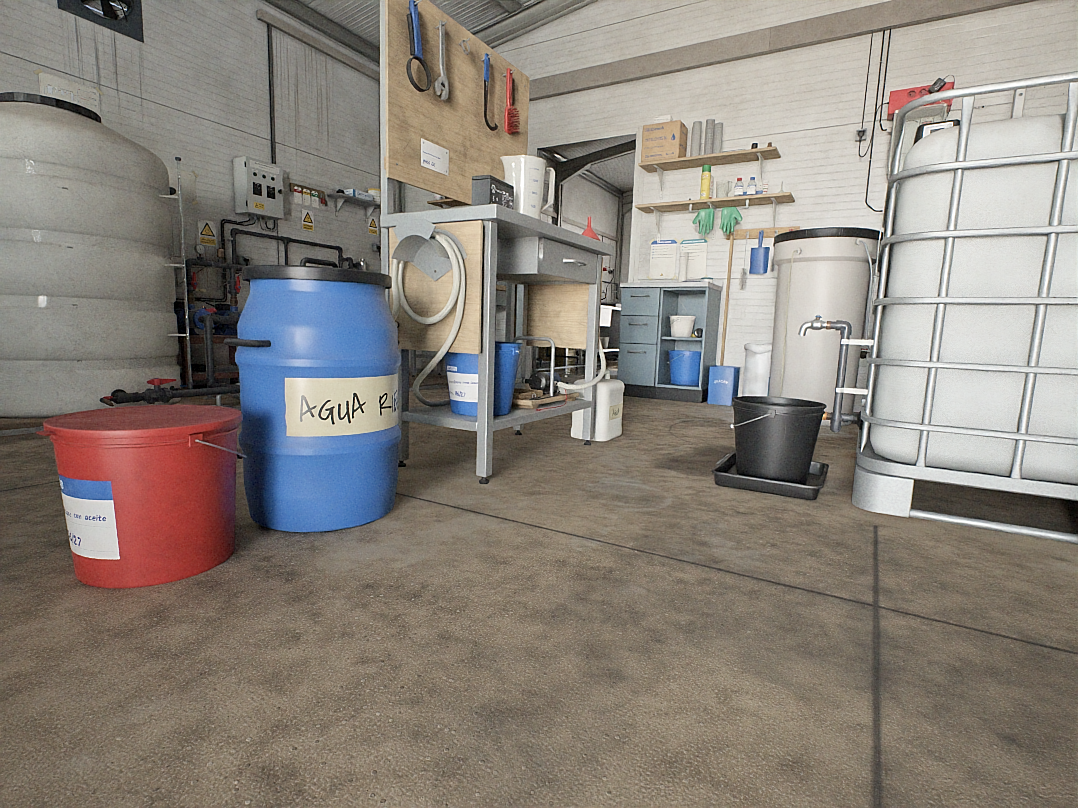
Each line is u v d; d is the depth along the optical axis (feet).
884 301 5.417
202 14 13.219
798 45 12.681
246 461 4.531
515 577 3.807
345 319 4.325
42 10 10.781
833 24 12.251
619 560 4.146
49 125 8.486
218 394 10.663
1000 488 5.001
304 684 2.615
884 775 2.185
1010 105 11.095
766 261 13.403
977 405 5.100
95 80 11.596
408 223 5.558
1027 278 4.834
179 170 13.127
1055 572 4.192
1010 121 4.855
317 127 16.133
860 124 12.367
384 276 4.636
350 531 4.542
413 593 3.533
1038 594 3.813
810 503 5.724
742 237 13.773
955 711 2.578
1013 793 2.119
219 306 13.275
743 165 13.644
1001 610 3.567
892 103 11.648
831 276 10.322
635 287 13.937
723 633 3.183
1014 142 4.782
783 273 10.983
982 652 3.076
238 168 14.081
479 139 7.411
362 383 4.455
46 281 8.671
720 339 14.350
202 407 4.202
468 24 16.774
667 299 13.982
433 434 8.662
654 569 4.009
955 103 11.515
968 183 4.955
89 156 8.823
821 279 10.386
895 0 11.665
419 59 6.174
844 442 9.134
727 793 2.075
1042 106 10.674
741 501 5.714
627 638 3.098
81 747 2.192
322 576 3.726
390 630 3.099
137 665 2.715
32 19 10.671
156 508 3.441
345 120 16.923
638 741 2.323
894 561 4.298
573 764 2.188
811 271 10.461
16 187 8.366
